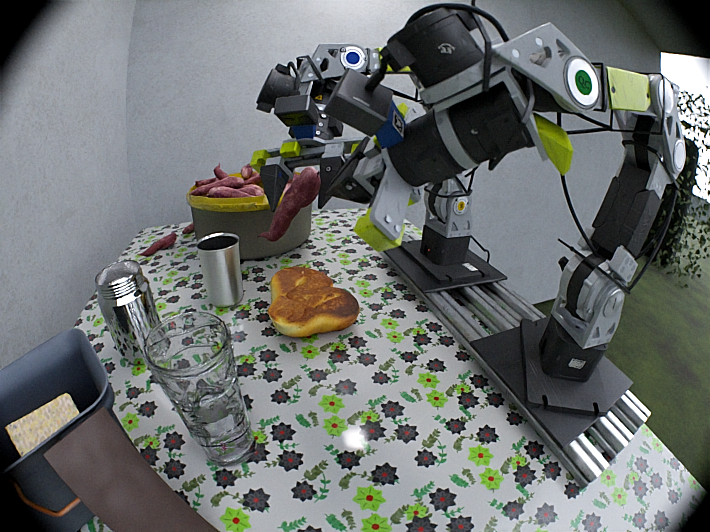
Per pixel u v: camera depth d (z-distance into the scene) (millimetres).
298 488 242
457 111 191
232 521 195
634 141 215
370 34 882
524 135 169
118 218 783
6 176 239
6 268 257
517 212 1456
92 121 532
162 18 617
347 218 958
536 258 1667
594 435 268
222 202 543
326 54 340
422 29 145
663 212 2652
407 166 233
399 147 230
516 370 352
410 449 292
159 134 830
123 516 115
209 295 490
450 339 466
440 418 331
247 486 235
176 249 702
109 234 718
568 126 1306
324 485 248
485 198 1355
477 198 1341
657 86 146
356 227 234
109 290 293
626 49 1142
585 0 919
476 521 206
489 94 173
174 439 264
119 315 307
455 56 155
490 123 170
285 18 773
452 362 419
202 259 456
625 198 242
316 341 448
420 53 160
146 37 631
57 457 96
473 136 191
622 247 240
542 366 339
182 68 748
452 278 549
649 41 1142
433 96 179
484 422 321
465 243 588
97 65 470
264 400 340
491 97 171
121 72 628
